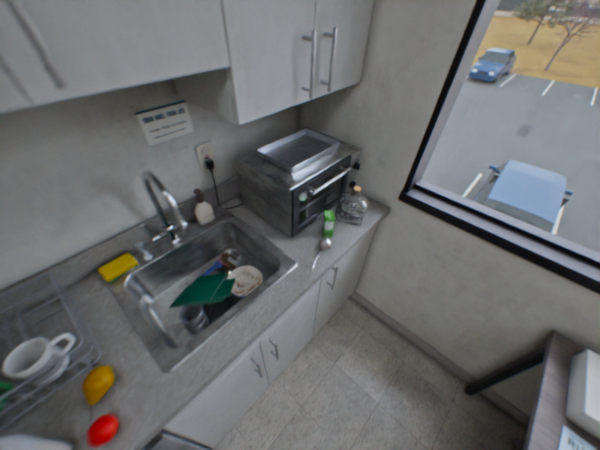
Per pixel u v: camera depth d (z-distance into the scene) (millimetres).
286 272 939
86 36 401
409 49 841
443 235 1109
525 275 961
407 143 1007
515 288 1013
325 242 998
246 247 1150
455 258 1127
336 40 800
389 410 1401
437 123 921
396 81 918
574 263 855
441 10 739
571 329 949
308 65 767
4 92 369
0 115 590
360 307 1837
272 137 1264
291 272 945
